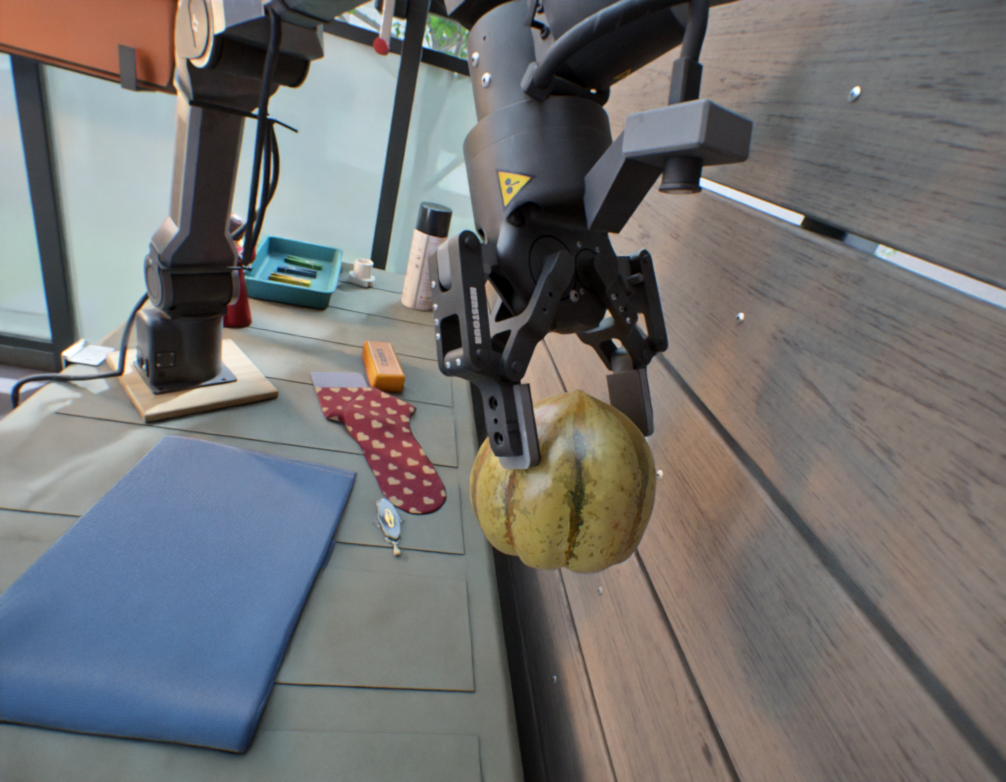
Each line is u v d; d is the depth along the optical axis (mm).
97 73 950
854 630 224
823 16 304
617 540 245
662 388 406
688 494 352
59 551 433
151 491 509
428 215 993
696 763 302
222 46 411
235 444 604
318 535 512
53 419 565
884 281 238
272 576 463
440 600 493
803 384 273
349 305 1014
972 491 190
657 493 388
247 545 485
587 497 238
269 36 406
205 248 581
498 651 465
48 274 1280
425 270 1041
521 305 254
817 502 253
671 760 323
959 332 204
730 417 324
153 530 473
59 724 334
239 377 696
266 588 451
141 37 926
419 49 1095
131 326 633
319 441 644
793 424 275
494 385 235
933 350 212
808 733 237
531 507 243
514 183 241
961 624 186
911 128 238
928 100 232
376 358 800
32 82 1090
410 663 433
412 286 1060
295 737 366
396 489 602
